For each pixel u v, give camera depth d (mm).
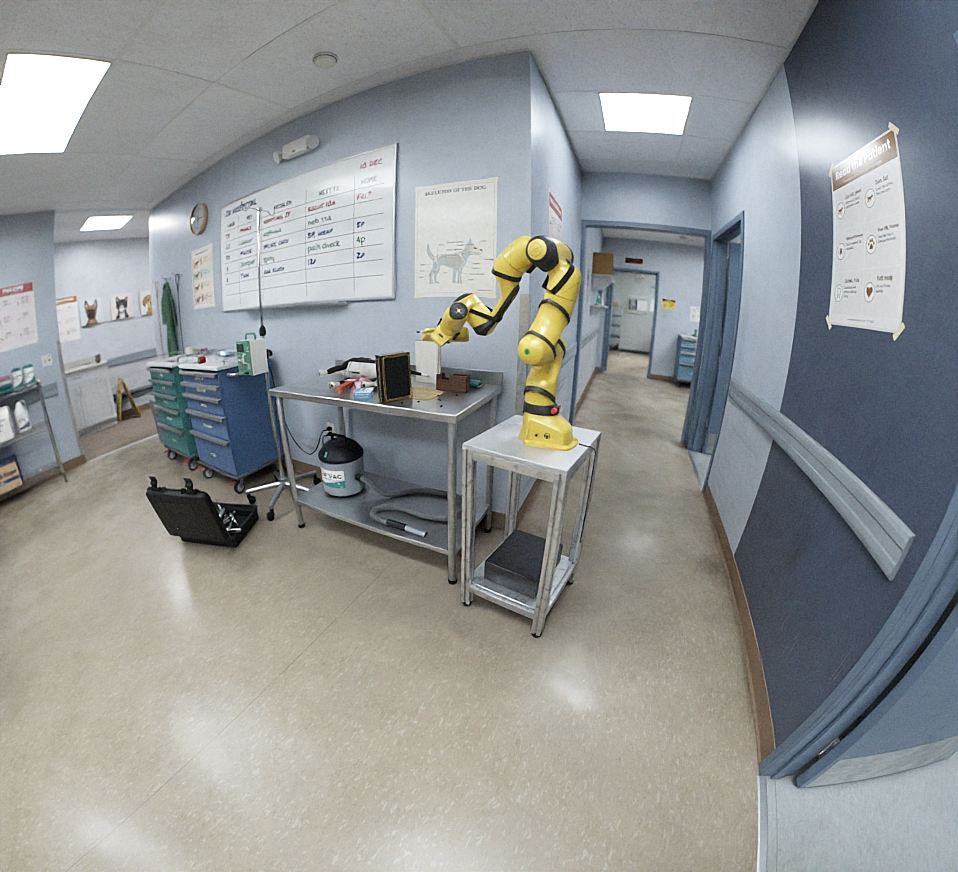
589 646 1330
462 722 1028
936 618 334
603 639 1358
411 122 1602
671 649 1257
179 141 1669
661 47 1012
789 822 442
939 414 396
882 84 296
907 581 420
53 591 1145
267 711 974
